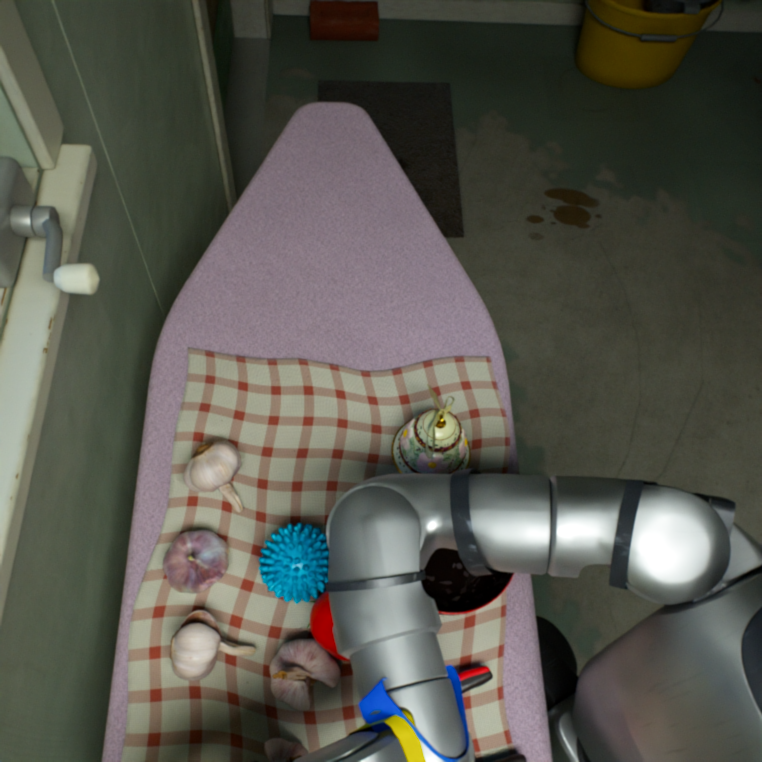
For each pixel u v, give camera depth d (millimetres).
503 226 1995
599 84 2249
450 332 790
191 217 1168
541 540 456
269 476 710
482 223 1997
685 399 1783
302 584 610
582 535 452
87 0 675
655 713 461
